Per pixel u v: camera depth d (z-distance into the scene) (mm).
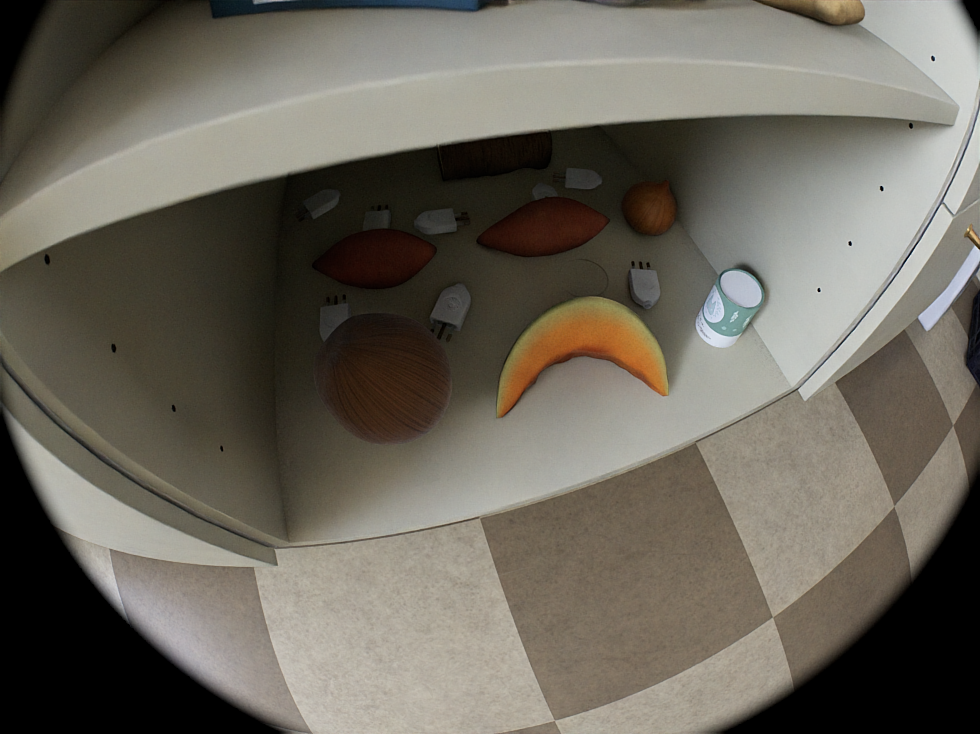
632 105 107
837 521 423
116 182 76
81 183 71
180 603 319
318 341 445
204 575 365
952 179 206
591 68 97
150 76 103
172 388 209
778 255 414
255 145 85
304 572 403
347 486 343
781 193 394
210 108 81
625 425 392
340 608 378
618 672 327
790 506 457
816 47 138
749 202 445
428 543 449
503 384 397
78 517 157
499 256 535
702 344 454
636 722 262
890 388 564
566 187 628
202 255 297
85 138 80
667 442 379
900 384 566
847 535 402
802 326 390
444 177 602
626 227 577
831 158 319
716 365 435
